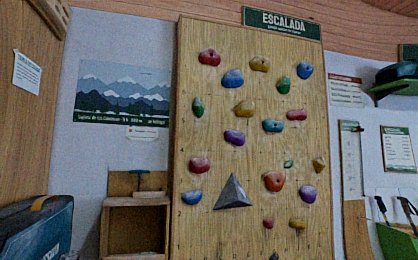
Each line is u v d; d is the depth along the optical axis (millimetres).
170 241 1353
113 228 1338
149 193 1356
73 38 1431
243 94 1603
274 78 1689
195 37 1561
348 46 2071
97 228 1327
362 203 1844
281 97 1683
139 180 1370
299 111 1655
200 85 1525
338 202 1806
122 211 1364
